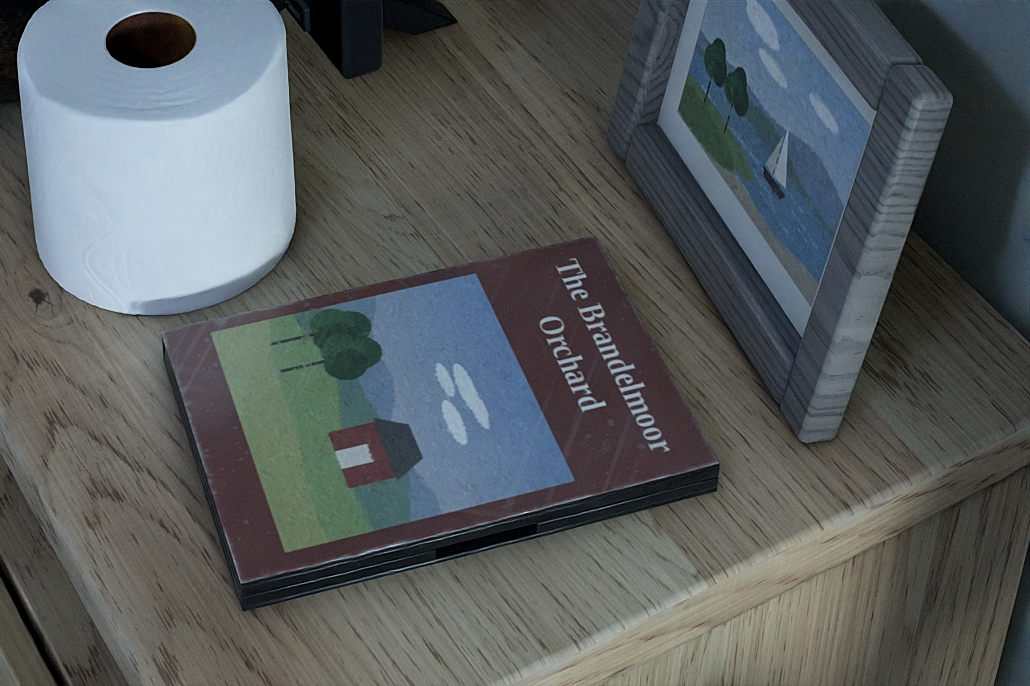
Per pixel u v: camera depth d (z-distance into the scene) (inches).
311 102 40.42
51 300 36.35
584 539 32.79
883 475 33.87
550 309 35.60
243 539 31.86
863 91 31.95
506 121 40.12
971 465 34.37
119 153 34.19
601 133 39.93
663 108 38.45
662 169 37.70
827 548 33.33
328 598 31.84
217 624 31.42
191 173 34.61
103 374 35.10
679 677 33.93
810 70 34.06
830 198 33.76
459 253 37.43
